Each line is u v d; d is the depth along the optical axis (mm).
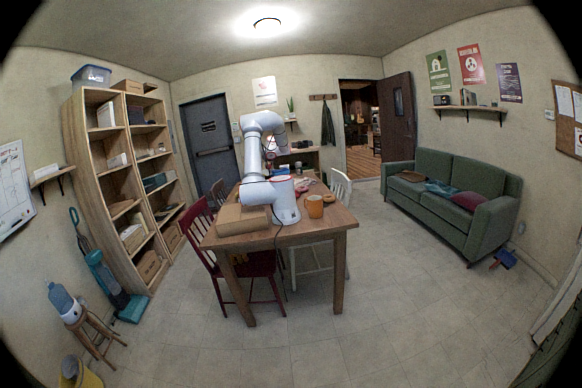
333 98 3035
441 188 1709
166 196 2438
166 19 976
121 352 776
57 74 493
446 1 636
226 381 745
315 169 3171
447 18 916
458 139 1711
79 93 680
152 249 1774
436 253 1444
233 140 3200
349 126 8612
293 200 895
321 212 919
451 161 1660
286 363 858
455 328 738
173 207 2268
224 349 962
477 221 997
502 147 1062
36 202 522
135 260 1478
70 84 700
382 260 1561
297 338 1018
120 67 1359
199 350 941
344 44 2295
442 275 1189
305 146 2821
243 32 1695
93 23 452
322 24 1671
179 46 1589
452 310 869
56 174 653
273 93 2959
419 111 2321
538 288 482
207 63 2399
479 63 949
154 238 1725
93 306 899
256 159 925
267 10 1293
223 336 1060
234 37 1777
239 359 895
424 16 1070
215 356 908
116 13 535
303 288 1432
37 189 534
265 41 2058
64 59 496
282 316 1200
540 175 616
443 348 660
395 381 605
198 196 3526
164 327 1092
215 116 3169
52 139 651
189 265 1858
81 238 905
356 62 2800
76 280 810
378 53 2569
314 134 3279
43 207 593
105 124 1151
